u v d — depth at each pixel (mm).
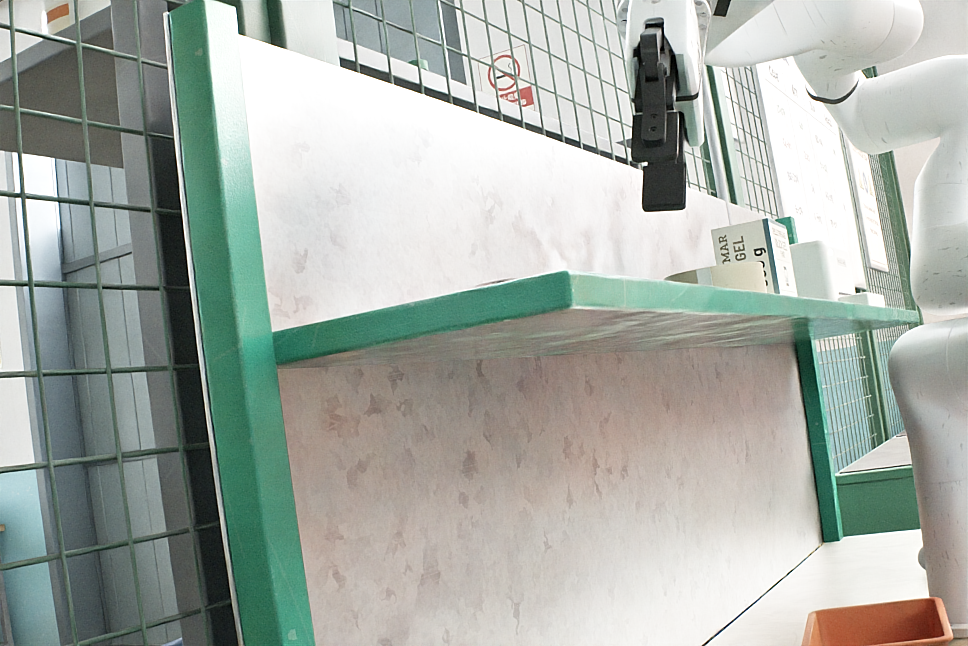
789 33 1010
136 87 730
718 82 1800
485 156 962
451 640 793
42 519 6236
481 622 833
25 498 6322
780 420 1698
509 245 975
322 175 747
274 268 687
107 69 871
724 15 913
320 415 704
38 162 6532
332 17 848
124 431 6386
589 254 1130
